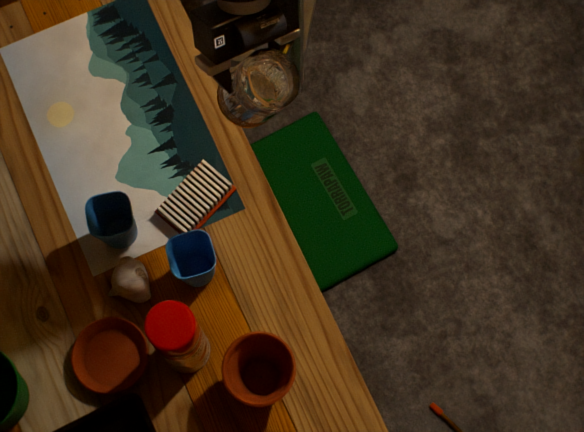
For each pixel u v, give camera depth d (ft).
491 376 7.375
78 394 4.564
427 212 7.757
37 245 4.778
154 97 4.999
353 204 7.661
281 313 4.669
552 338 7.456
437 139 7.938
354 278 7.605
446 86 8.074
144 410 4.362
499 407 7.307
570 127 7.960
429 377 7.376
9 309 4.684
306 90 8.073
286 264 4.739
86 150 4.917
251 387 4.549
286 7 3.594
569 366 7.392
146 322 3.998
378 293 7.568
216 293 4.700
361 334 7.476
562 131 7.950
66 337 4.643
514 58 8.144
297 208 7.655
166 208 4.736
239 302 4.686
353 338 7.467
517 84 8.075
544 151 7.901
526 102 8.027
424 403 7.320
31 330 4.654
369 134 7.955
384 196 7.799
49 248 4.772
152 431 4.335
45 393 4.566
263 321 4.658
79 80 5.030
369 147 7.922
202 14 3.514
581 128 7.957
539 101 8.029
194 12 3.526
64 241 4.782
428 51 8.169
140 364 4.574
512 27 8.228
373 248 7.555
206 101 4.993
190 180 4.782
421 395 7.329
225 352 4.313
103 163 4.896
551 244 7.673
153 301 4.691
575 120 7.977
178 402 4.549
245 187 4.856
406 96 8.051
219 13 3.513
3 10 5.154
